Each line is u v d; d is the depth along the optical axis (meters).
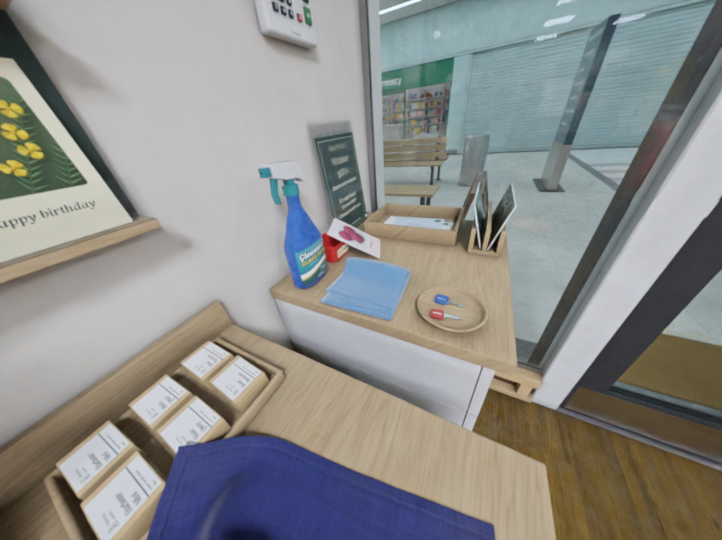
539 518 0.202
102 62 0.259
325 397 0.310
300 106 0.529
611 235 0.708
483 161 3.976
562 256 2.057
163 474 0.250
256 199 0.468
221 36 0.360
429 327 0.395
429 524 0.205
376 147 0.925
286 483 0.238
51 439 0.265
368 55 0.723
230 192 0.417
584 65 3.036
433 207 0.782
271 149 0.479
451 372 0.400
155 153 0.314
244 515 0.219
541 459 0.907
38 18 0.220
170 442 0.253
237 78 0.393
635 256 0.638
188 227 0.365
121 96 0.276
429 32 6.323
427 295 0.450
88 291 0.280
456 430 0.264
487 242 0.549
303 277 0.502
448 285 0.485
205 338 0.407
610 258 0.691
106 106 0.267
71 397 0.284
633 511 0.774
